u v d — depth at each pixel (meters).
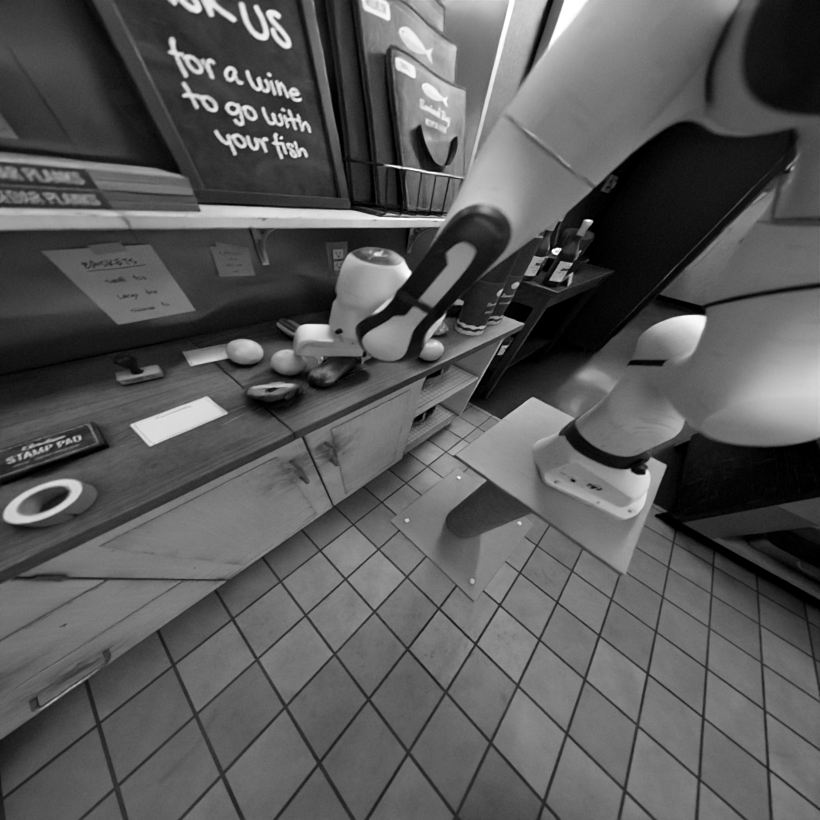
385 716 0.726
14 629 0.382
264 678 0.753
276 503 0.669
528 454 0.568
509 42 0.683
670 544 1.202
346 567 0.985
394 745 0.691
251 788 0.621
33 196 0.288
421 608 0.917
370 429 0.744
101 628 0.534
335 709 0.725
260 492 0.577
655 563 1.129
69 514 0.327
